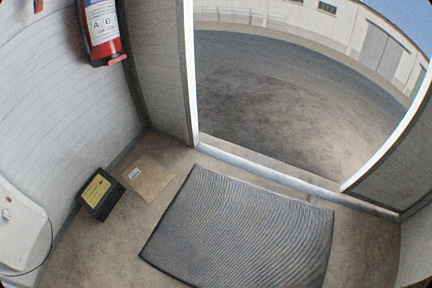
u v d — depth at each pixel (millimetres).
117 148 839
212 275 499
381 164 474
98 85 577
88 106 566
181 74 615
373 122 1332
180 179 821
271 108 1300
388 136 1172
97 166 720
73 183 573
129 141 923
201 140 1019
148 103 867
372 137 1129
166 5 405
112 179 682
